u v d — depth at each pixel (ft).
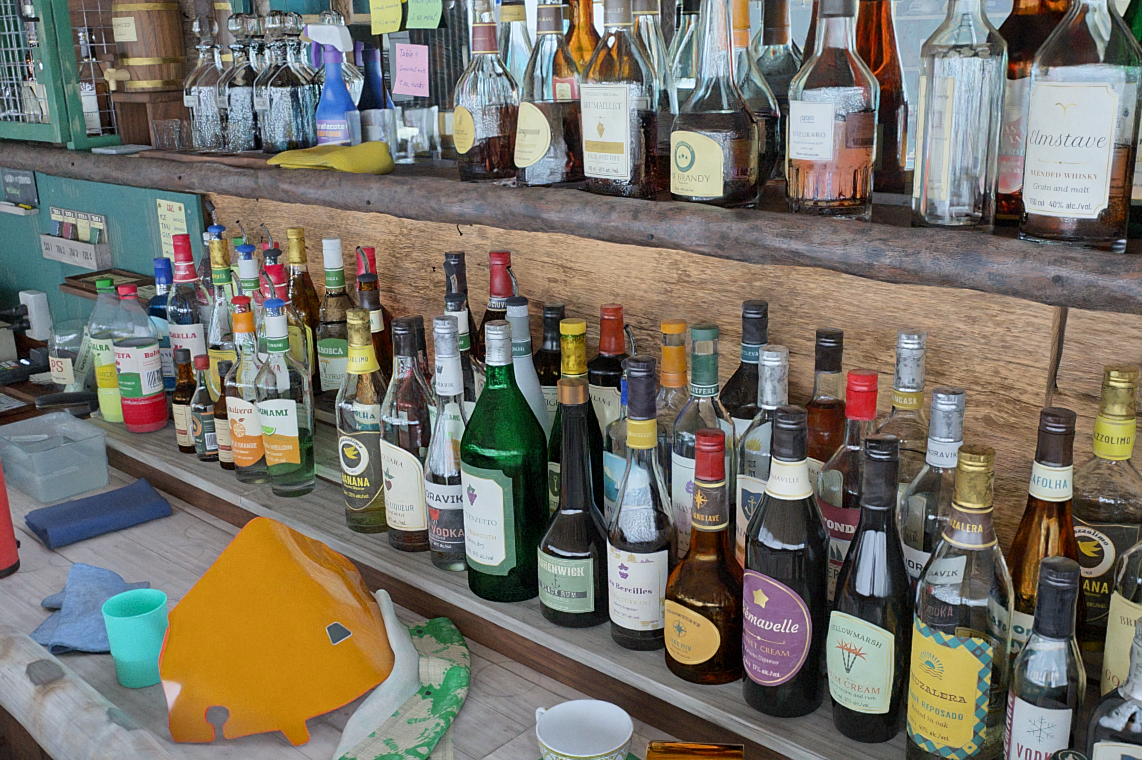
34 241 9.461
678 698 3.999
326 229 6.825
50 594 5.299
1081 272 3.070
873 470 3.454
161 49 7.033
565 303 5.598
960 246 3.314
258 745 4.111
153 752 3.795
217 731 4.202
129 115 7.347
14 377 9.130
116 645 4.446
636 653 4.250
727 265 4.898
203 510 6.191
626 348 5.384
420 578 4.907
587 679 4.334
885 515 3.483
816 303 4.652
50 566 5.588
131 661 4.456
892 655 3.536
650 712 4.138
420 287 6.358
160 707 4.365
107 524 5.889
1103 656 3.800
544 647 4.466
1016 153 3.608
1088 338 3.930
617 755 3.705
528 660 4.554
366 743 4.070
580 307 5.540
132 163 6.598
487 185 4.673
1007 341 4.136
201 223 7.579
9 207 9.322
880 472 3.446
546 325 5.317
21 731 4.879
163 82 7.105
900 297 4.383
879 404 4.525
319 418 6.633
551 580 4.405
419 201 4.870
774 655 3.751
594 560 4.355
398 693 4.259
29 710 4.142
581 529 4.361
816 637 3.752
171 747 4.113
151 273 8.181
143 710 4.348
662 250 5.130
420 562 5.043
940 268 3.343
